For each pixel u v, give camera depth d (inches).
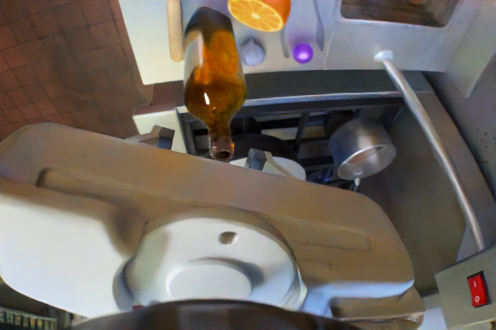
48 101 63.52
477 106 22.24
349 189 45.37
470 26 20.75
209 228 3.27
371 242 4.70
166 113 24.80
